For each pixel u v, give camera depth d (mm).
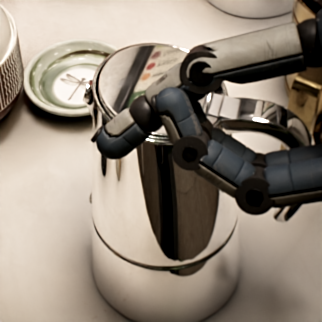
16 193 686
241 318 588
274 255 622
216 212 528
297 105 622
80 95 748
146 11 837
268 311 590
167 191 502
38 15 848
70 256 637
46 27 833
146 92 394
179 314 577
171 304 570
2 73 684
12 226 662
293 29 372
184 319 582
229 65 377
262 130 489
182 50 527
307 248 624
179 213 514
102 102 494
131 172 500
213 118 494
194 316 582
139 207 515
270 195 374
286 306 592
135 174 499
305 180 370
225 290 587
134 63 516
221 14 824
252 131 493
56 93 753
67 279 623
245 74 377
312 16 651
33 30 832
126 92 499
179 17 826
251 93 744
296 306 591
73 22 835
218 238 545
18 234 656
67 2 859
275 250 626
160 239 528
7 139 730
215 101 502
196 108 402
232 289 597
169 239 528
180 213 514
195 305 575
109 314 599
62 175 695
